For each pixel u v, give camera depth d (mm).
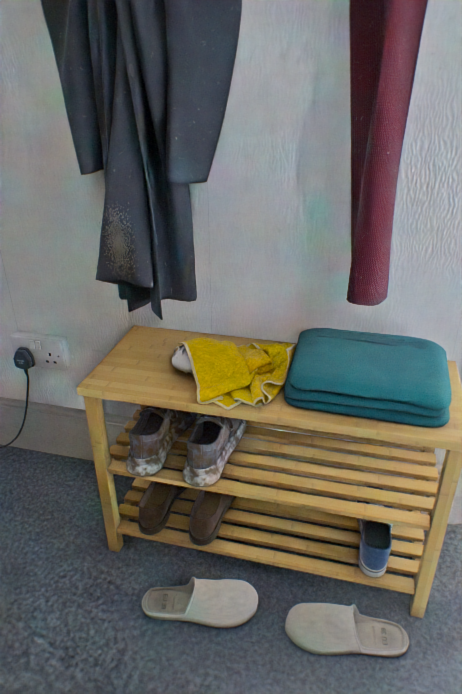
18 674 1006
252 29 939
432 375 926
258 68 966
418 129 947
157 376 1063
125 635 1072
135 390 1019
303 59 941
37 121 1118
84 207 1184
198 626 1087
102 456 1113
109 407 1446
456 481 920
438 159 961
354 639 1011
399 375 922
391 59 823
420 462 1146
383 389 905
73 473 1489
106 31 899
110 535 1229
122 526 1223
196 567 1212
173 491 1268
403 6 802
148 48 896
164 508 1208
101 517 1346
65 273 1279
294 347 1078
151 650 1044
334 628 1019
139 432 1166
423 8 856
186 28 901
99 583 1178
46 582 1181
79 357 1390
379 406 912
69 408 1479
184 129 946
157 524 1195
